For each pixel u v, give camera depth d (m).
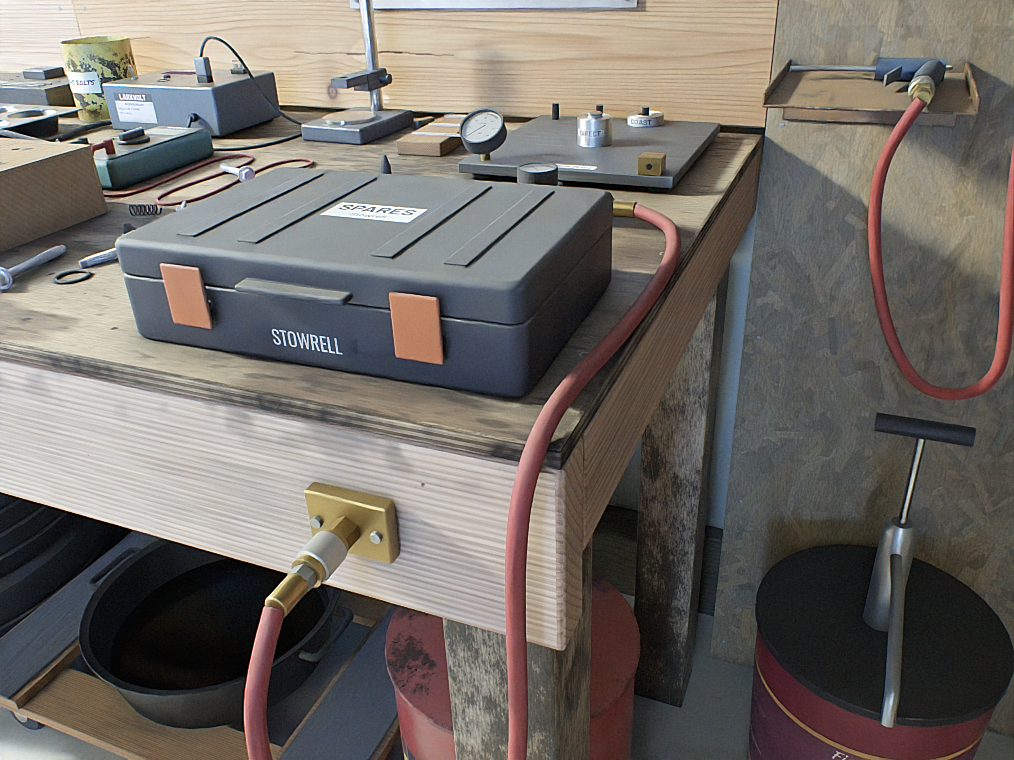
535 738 0.643
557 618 0.520
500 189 0.642
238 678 1.224
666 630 1.354
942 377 1.133
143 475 0.619
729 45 1.050
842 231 1.098
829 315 1.154
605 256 0.632
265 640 0.464
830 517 1.294
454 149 1.075
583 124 0.969
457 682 0.649
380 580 0.568
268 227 0.578
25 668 1.364
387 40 1.223
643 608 1.352
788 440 1.263
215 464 0.581
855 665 1.020
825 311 1.154
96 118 1.315
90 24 1.416
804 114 1.050
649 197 0.862
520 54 1.157
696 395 1.142
